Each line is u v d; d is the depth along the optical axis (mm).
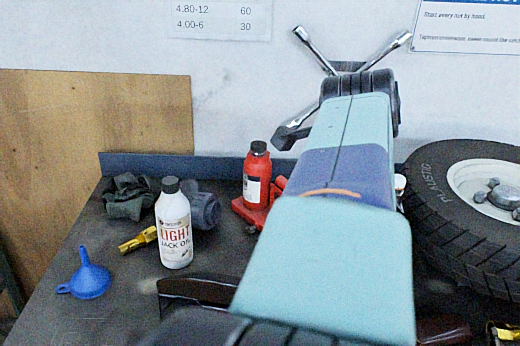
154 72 1029
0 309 1499
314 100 1062
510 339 722
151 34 980
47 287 807
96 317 753
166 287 777
